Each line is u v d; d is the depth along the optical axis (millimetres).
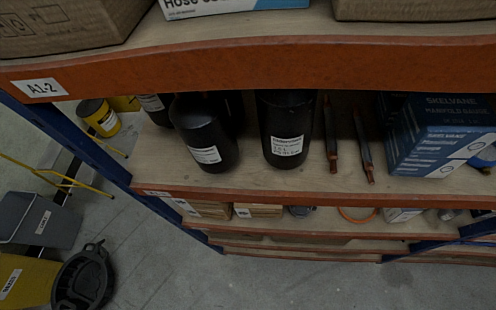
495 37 166
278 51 200
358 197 474
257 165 546
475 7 171
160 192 563
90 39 226
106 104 2128
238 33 210
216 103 377
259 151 565
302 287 1413
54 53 247
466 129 334
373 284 1355
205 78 236
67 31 219
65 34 223
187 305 1435
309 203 520
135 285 1534
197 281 1511
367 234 760
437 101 370
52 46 237
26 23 215
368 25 195
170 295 1478
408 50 179
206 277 1519
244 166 550
